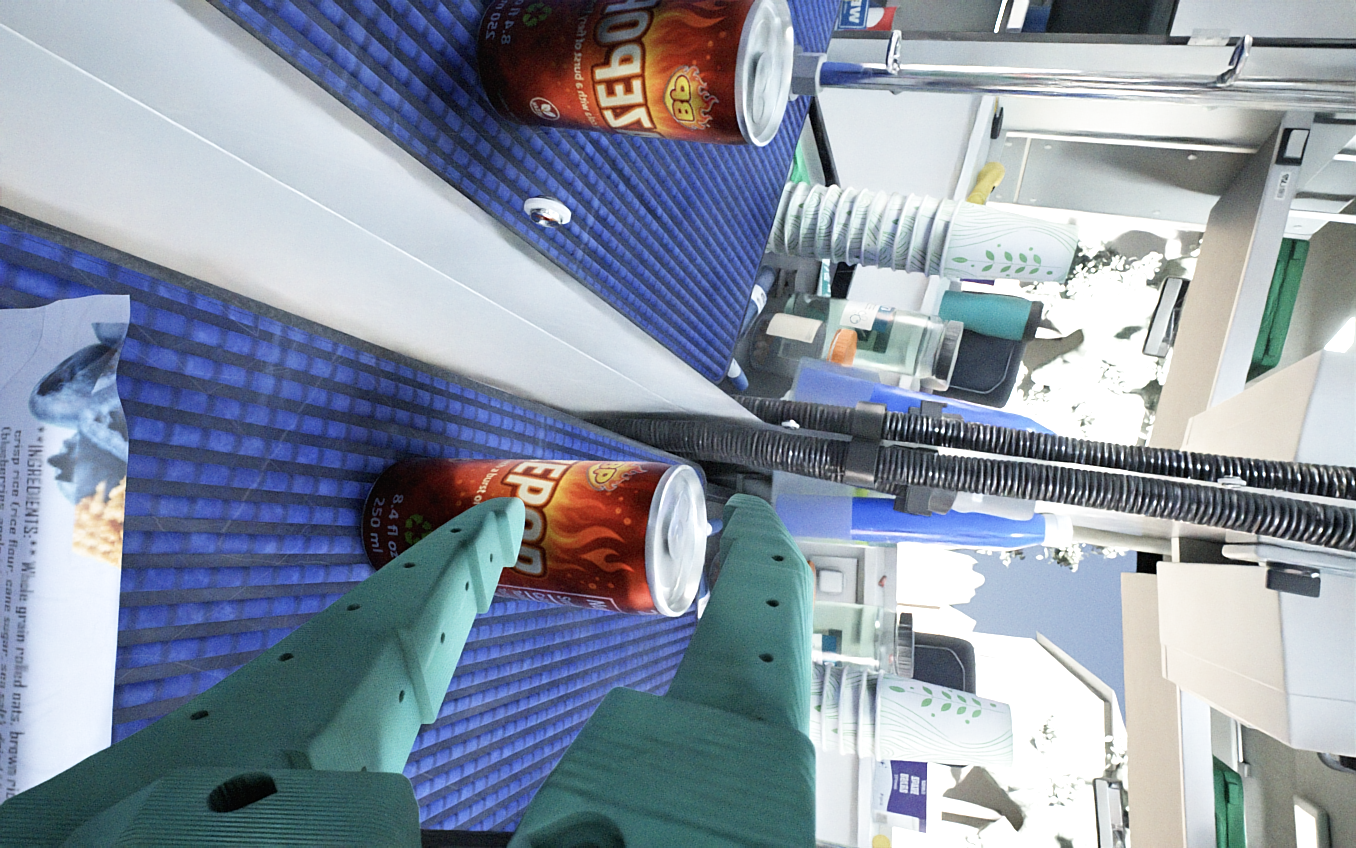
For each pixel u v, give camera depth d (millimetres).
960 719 586
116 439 134
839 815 1137
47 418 125
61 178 247
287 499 232
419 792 291
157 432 192
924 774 1154
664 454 549
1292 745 642
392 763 82
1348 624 641
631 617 494
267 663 78
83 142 220
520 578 235
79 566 129
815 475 595
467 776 323
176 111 197
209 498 207
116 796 57
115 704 183
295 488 233
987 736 576
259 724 69
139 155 226
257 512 220
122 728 184
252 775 51
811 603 88
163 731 68
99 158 230
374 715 78
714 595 87
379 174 215
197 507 202
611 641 462
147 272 190
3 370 137
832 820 1139
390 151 197
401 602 88
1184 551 966
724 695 71
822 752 1163
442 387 304
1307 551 556
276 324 227
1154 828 1167
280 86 171
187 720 69
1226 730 1538
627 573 217
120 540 135
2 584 126
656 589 216
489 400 336
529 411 369
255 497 221
